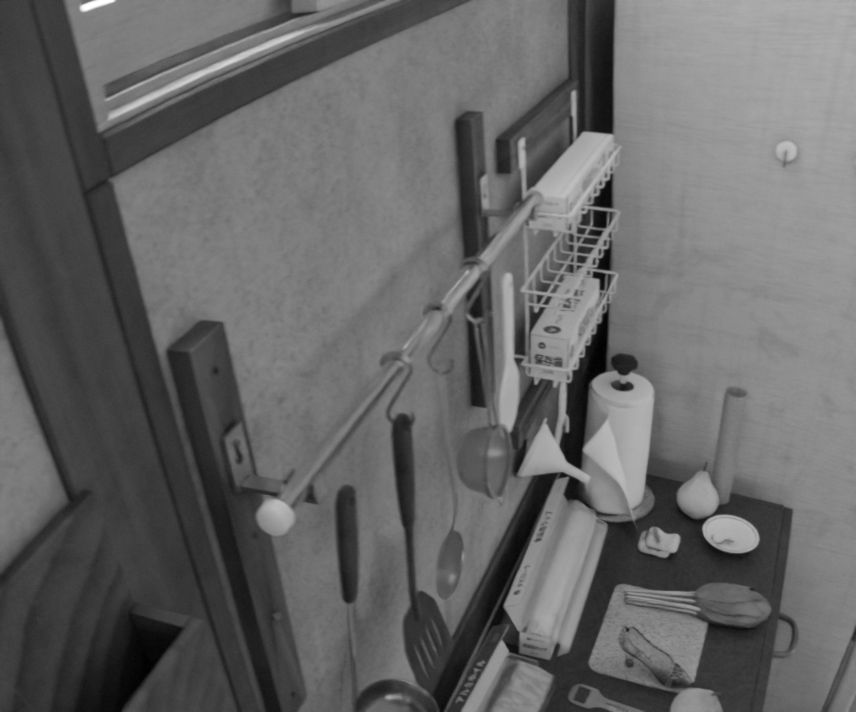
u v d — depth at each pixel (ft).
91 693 1.814
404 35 2.306
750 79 3.775
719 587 4.644
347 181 2.266
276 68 1.794
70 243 1.432
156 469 1.857
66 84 1.291
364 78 2.179
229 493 2.060
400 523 3.295
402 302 2.807
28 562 1.548
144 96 1.537
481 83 2.931
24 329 1.404
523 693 4.332
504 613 4.905
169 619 1.829
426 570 3.705
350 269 2.426
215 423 1.929
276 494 2.041
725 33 3.672
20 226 1.317
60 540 1.609
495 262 3.556
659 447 5.731
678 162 4.275
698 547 5.071
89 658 1.779
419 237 2.794
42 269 1.395
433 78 2.561
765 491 5.570
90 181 1.425
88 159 1.401
